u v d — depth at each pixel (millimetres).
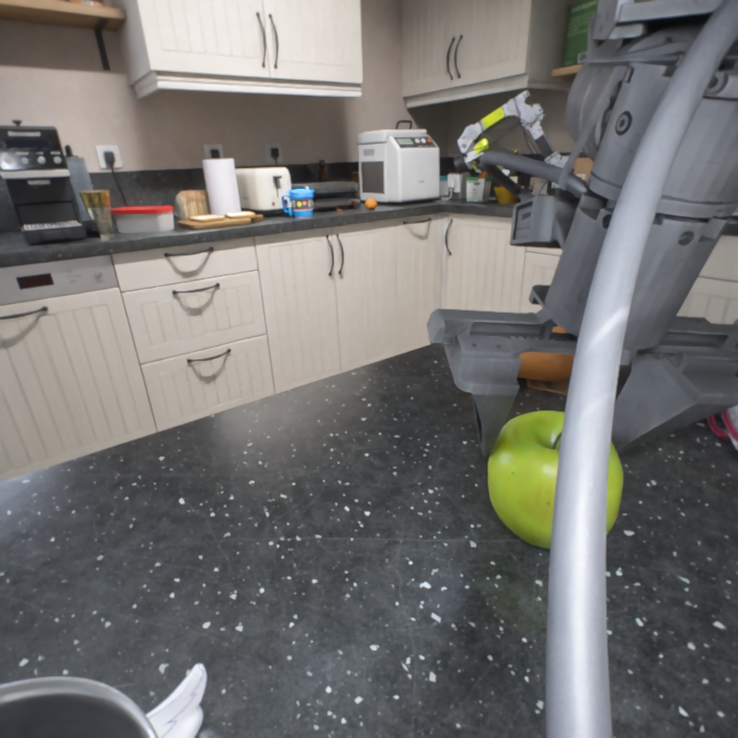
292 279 1941
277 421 422
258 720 198
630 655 217
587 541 63
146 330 1671
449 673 212
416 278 2339
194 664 220
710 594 245
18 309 1438
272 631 234
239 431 409
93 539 297
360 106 2515
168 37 1626
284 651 224
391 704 201
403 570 265
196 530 300
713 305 1479
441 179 2621
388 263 2207
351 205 2199
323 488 334
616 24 166
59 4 1572
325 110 2410
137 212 1630
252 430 410
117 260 1549
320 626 235
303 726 195
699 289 1498
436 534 289
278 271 1894
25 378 1505
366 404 445
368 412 431
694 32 192
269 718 198
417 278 2343
